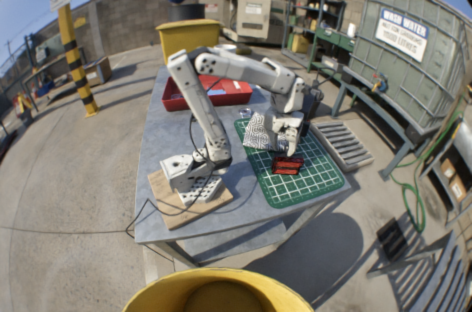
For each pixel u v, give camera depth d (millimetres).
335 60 2270
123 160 1191
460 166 699
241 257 790
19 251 445
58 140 1338
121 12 3178
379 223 869
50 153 1197
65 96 2192
